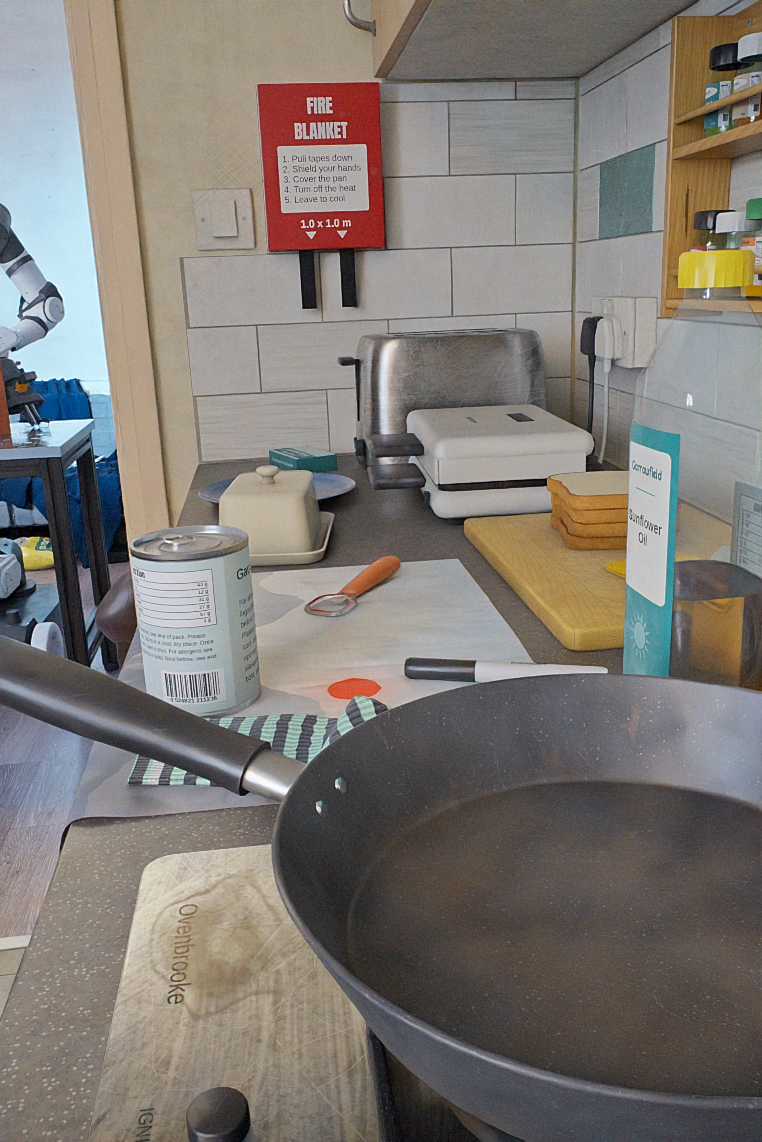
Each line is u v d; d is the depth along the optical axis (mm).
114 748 579
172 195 1424
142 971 386
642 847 376
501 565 883
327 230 1413
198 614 598
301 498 959
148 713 379
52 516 2546
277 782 361
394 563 892
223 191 1422
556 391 1570
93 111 1370
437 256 1488
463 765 418
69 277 4840
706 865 363
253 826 496
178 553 604
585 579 816
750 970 308
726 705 416
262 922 413
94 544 3048
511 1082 226
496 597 836
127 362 1471
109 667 3155
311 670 691
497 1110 245
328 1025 354
